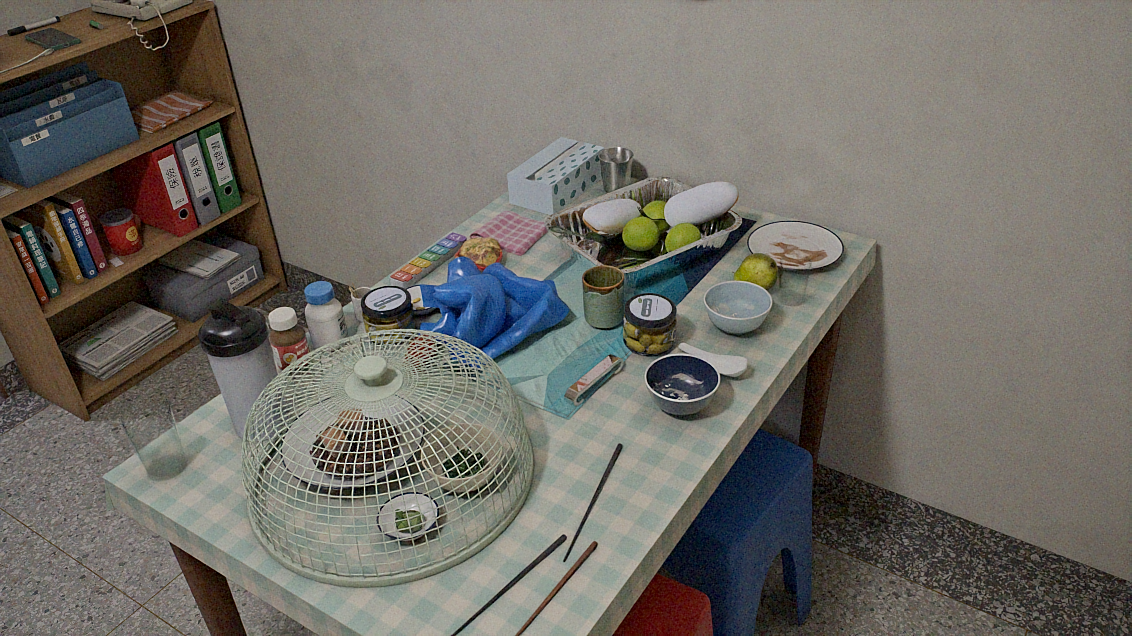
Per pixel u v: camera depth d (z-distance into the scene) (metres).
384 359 1.265
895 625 2.001
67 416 2.678
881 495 2.198
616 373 1.533
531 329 1.582
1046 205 1.649
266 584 1.239
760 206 1.976
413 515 1.279
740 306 1.645
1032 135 1.602
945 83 1.637
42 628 2.092
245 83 2.741
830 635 1.988
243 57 2.684
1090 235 1.634
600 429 1.430
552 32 2.043
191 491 1.361
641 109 2.017
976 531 2.098
